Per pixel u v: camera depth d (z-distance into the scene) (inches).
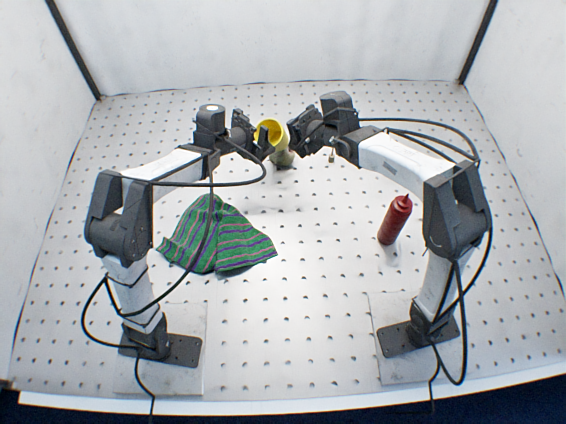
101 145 44.52
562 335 29.14
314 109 30.22
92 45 42.67
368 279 33.43
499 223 36.39
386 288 32.86
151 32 42.11
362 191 39.23
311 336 30.62
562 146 30.80
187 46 44.37
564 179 31.04
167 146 43.87
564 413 49.04
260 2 39.64
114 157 43.19
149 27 41.45
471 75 47.70
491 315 30.84
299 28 43.03
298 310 31.97
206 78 49.10
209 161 25.24
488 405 51.37
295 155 42.36
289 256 35.02
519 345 29.05
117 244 18.83
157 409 27.43
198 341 29.72
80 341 30.49
